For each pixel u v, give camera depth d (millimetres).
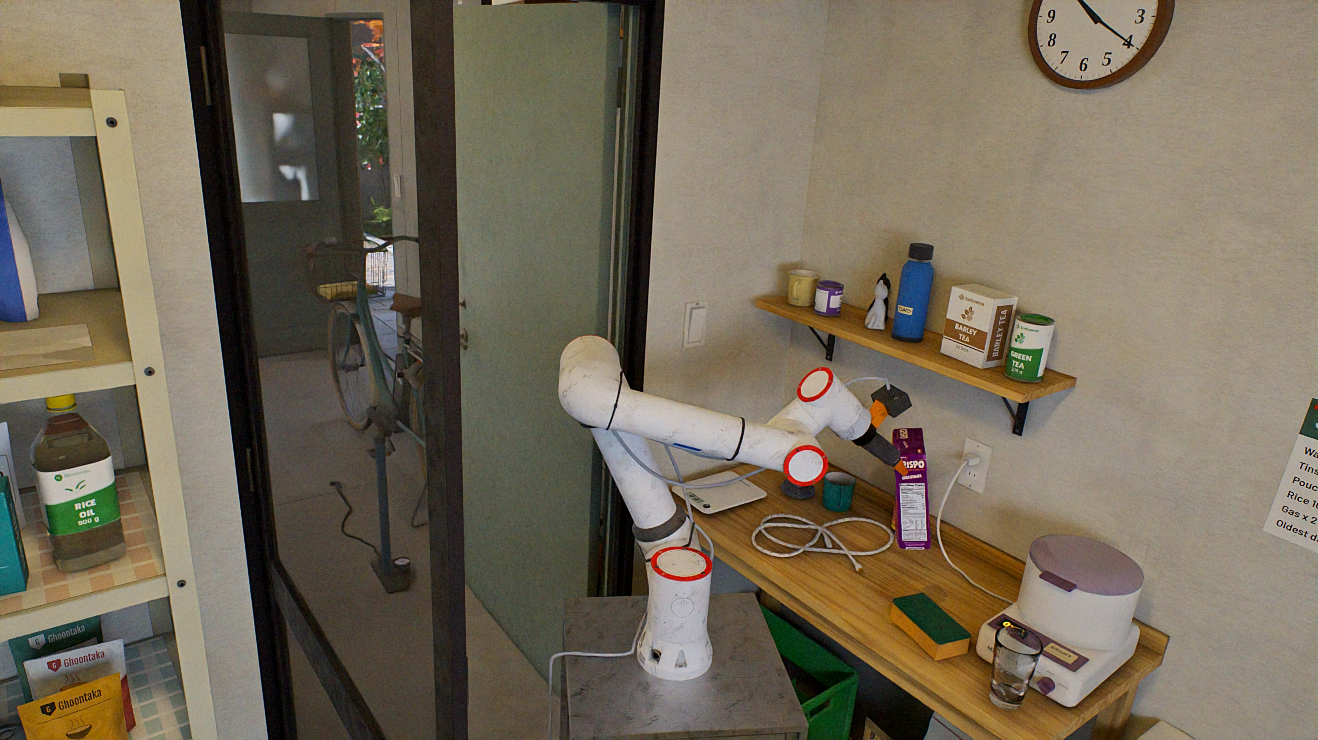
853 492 2331
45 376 1060
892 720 2378
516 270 2524
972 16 1861
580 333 2269
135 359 1110
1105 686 1637
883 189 2120
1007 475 1974
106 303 1335
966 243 1962
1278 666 1590
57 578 1201
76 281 1391
